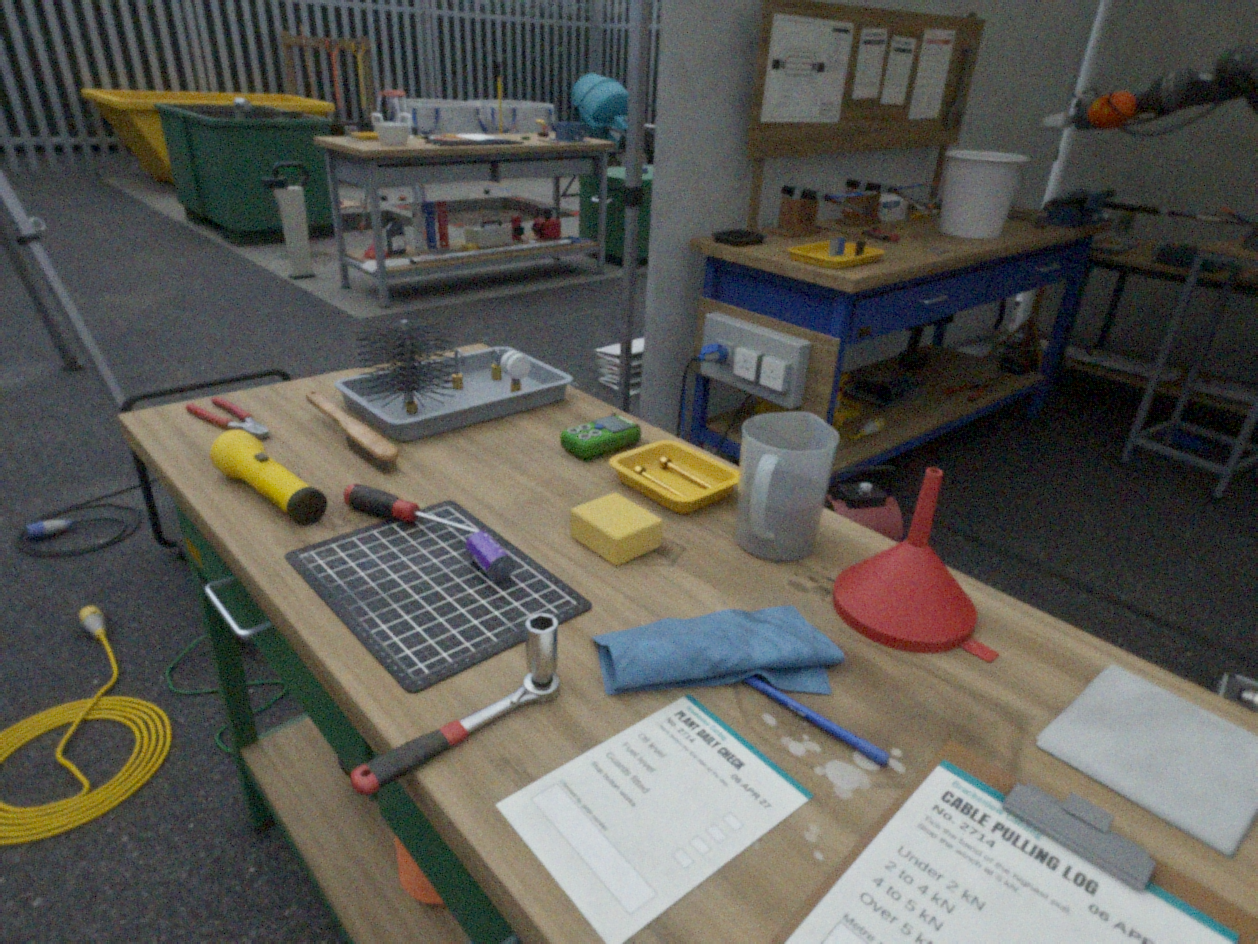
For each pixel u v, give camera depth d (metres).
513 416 1.341
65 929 1.468
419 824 0.802
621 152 8.897
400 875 1.310
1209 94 3.079
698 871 0.605
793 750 0.717
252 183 5.984
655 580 0.938
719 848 0.623
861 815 0.659
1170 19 3.903
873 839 0.636
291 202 5.222
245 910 1.506
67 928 1.470
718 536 1.032
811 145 2.932
